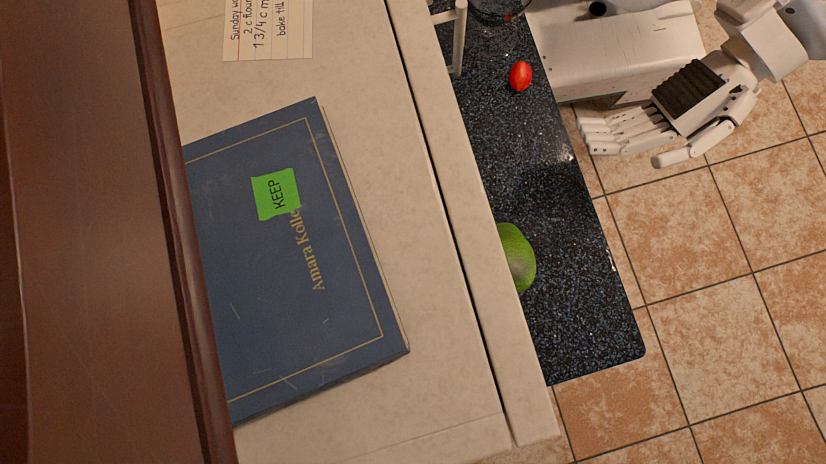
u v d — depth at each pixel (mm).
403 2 475
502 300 413
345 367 375
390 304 384
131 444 177
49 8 199
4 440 141
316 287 388
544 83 768
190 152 414
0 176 157
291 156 412
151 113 264
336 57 461
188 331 240
